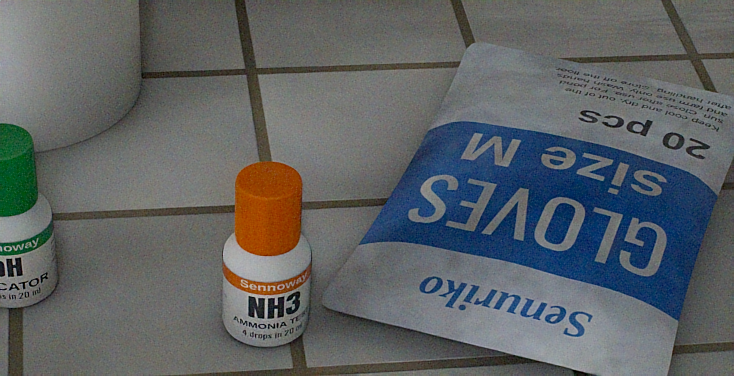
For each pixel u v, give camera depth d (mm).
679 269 699
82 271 700
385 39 838
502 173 725
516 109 763
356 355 673
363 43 834
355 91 804
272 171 635
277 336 667
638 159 739
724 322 699
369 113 792
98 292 691
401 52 830
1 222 652
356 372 666
